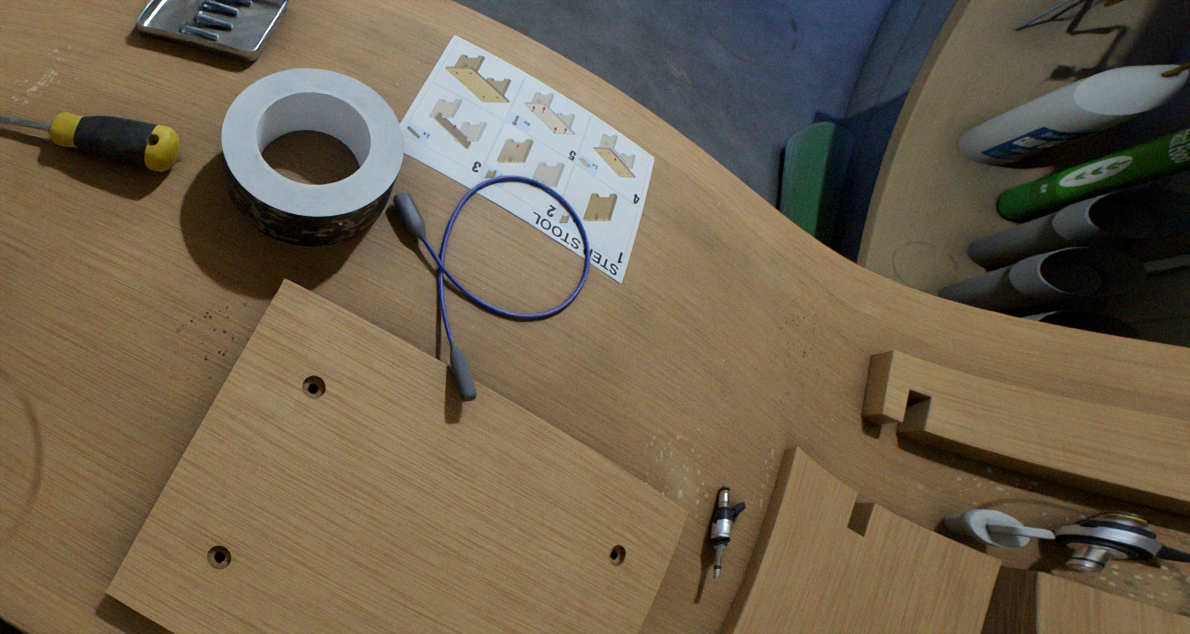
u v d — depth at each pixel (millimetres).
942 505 387
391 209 437
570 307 423
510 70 462
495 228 434
